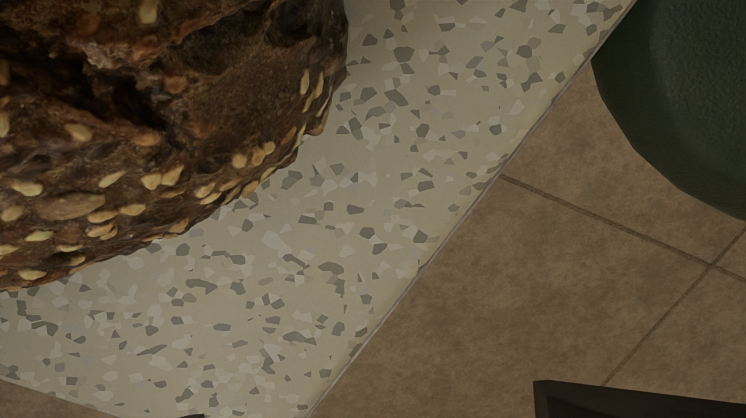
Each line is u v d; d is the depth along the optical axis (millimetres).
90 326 297
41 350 299
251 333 302
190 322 299
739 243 1325
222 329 300
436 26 264
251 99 234
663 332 1379
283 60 235
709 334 1386
